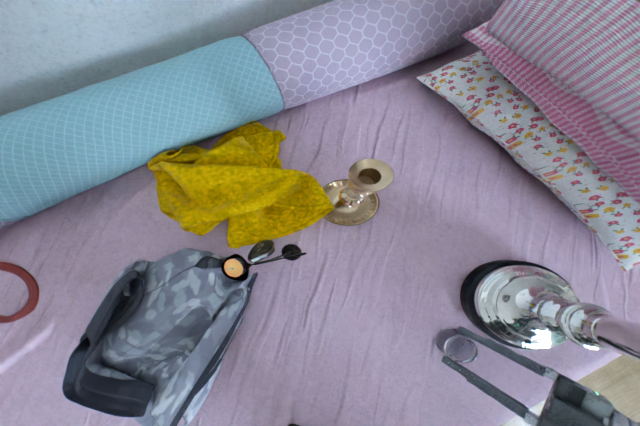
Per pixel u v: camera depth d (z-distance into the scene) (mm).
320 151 427
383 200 407
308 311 366
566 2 219
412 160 421
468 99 381
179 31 344
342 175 417
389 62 386
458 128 433
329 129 436
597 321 240
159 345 322
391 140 429
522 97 343
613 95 227
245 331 363
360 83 436
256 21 381
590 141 284
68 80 341
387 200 407
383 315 366
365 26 330
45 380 352
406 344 357
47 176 318
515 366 348
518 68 300
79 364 325
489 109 363
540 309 290
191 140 375
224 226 399
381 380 347
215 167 354
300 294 373
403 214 401
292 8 386
